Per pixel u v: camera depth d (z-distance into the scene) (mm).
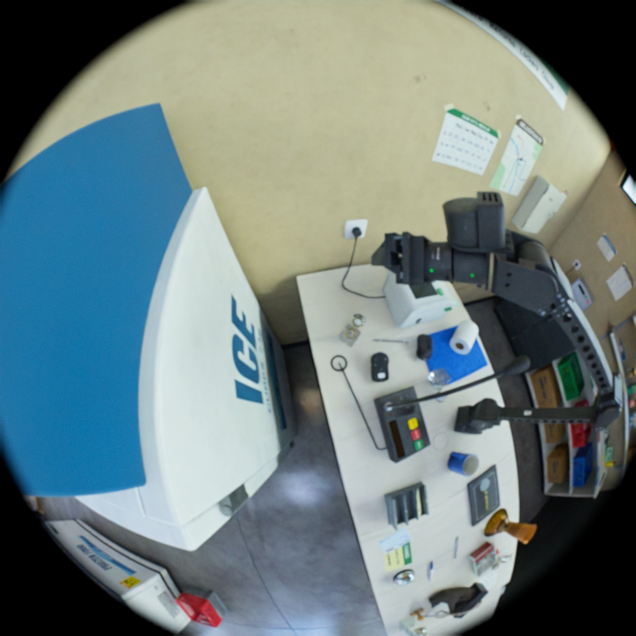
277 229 631
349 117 334
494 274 164
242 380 472
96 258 118
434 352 673
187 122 246
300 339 1540
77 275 93
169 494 118
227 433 307
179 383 216
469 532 317
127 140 117
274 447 576
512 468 414
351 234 710
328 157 437
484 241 155
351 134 380
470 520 347
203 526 150
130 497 102
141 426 148
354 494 466
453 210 161
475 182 524
